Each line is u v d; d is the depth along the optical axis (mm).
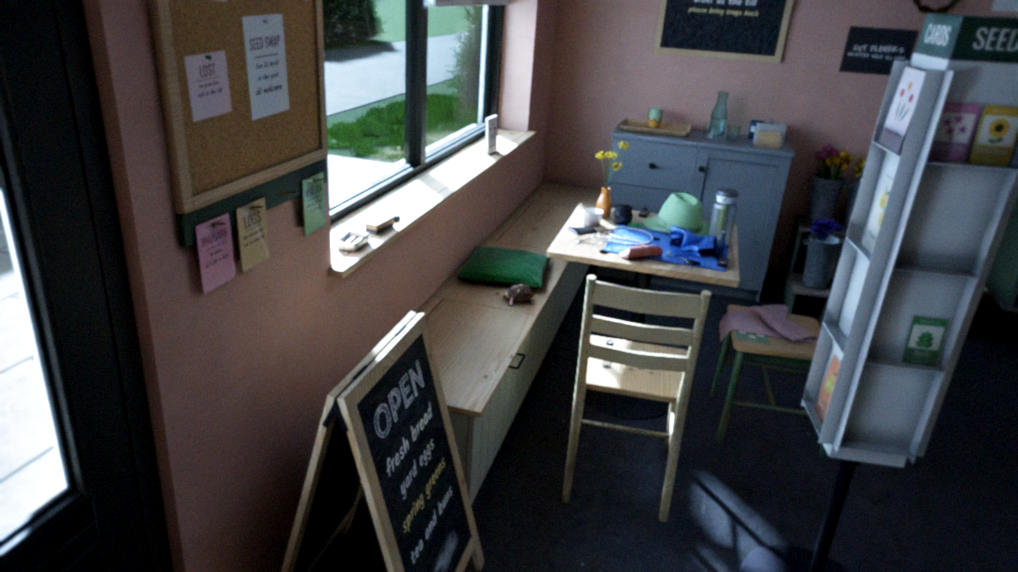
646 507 2485
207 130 1419
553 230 3809
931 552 2383
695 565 2251
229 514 1754
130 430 1418
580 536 2333
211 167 1448
